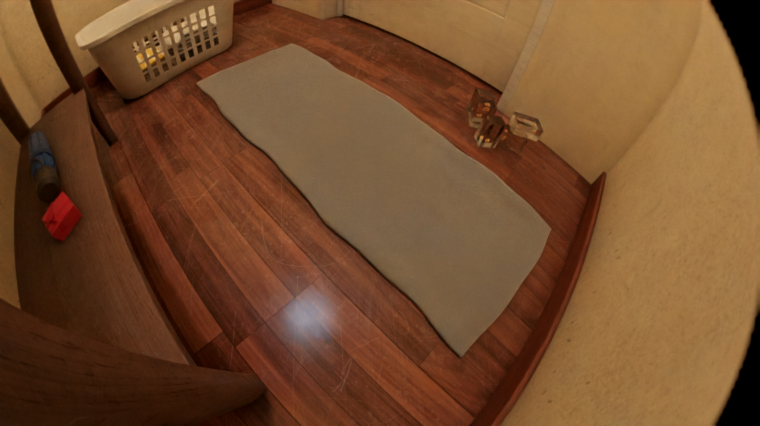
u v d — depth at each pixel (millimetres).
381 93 727
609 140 509
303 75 776
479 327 422
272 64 812
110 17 656
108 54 555
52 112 430
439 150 629
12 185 361
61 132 386
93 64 771
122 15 688
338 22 1023
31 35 454
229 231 513
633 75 360
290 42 910
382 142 635
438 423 352
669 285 157
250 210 538
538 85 600
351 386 384
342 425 353
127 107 725
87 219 289
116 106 733
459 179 587
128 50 594
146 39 879
